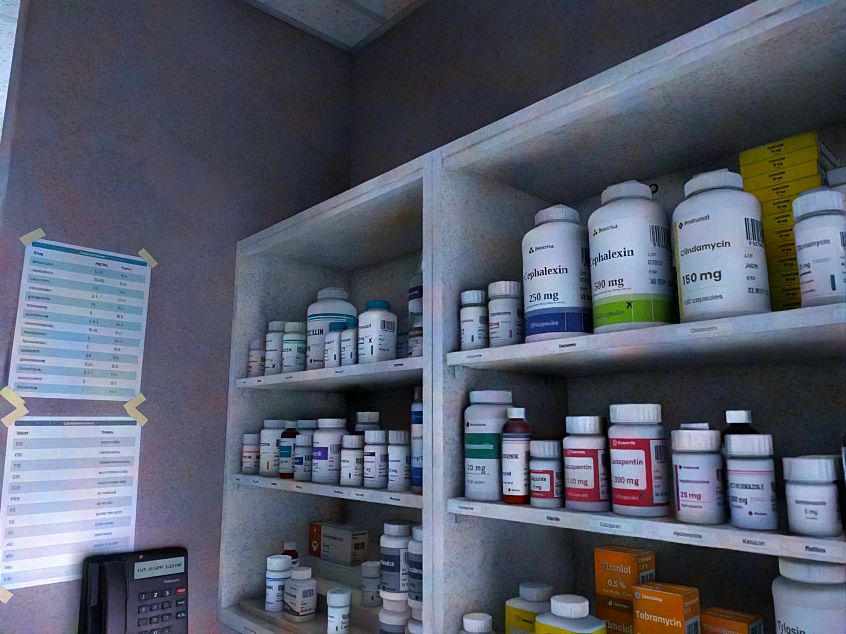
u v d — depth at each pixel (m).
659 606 0.674
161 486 1.194
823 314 0.526
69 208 1.147
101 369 1.148
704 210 0.624
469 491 0.809
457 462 0.844
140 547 1.154
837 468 0.559
